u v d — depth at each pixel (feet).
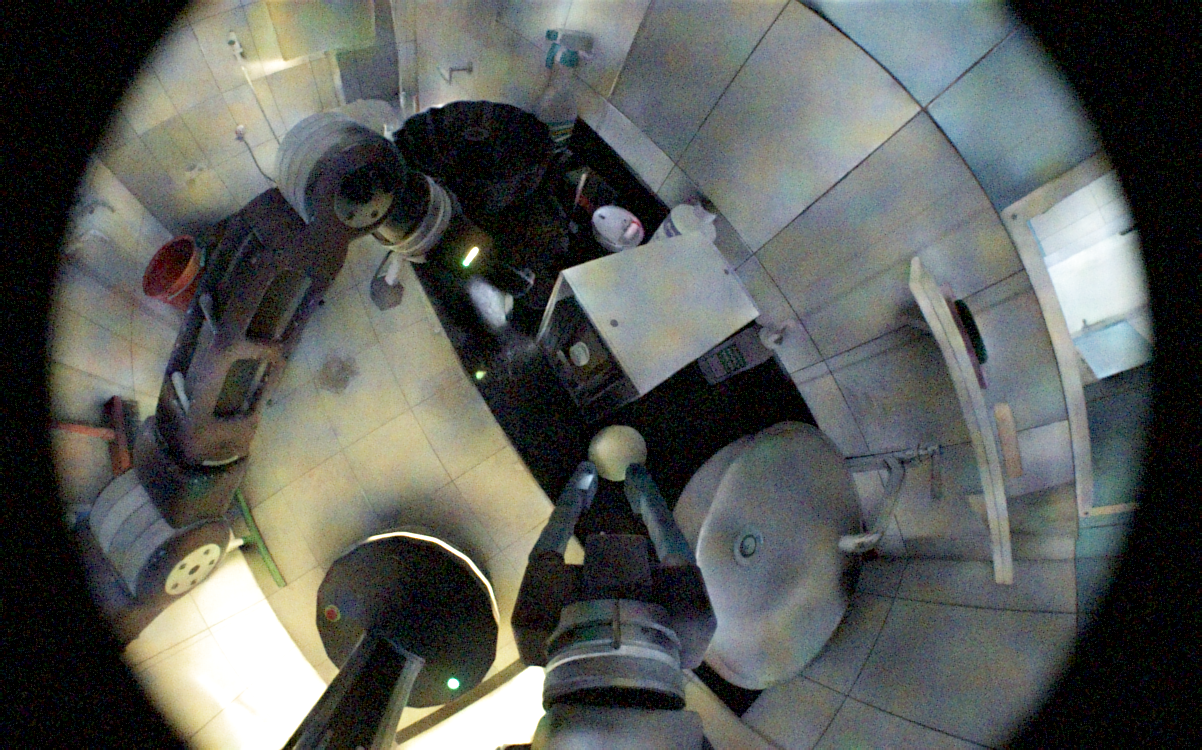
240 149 2.143
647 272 0.946
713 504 0.935
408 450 3.061
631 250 0.954
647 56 1.118
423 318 3.560
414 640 1.837
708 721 1.122
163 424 0.263
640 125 1.425
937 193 0.611
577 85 1.537
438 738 1.805
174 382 0.297
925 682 0.579
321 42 1.702
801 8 0.553
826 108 0.751
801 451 1.370
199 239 2.419
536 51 1.560
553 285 1.460
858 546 0.820
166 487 0.255
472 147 1.226
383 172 0.407
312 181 0.319
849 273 1.041
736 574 1.236
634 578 0.392
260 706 0.918
